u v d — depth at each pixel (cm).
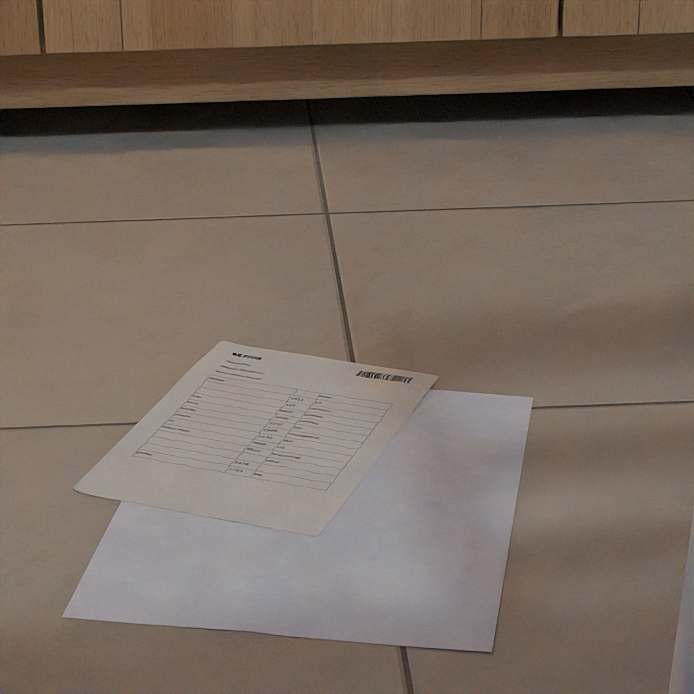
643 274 136.4
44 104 159.7
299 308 132.4
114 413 119.3
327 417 117.9
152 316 131.7
